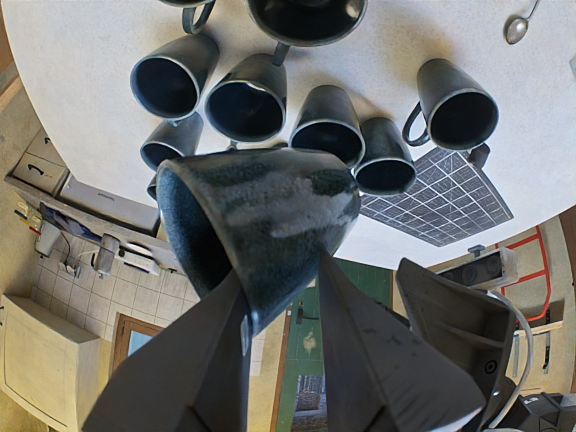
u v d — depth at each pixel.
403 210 0.504
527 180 0.311
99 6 0.129
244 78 0.175
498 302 0.079
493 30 0.124
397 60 0.209
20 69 0.147
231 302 0.059
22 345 0.382
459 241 0.628
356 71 0.235
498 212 0.437
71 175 0.624
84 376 0.580
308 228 0.084
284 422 1.054
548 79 0.128
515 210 0.415
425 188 0.415
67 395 0.420
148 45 0.206
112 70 0.231
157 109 0.213
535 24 0.081
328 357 0.069
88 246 1.010
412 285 0.092
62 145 0.394
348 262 1.744
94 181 0.565
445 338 0.081
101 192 0.704
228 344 0.051
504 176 0.326
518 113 0.202
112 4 0.134
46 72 0.188
